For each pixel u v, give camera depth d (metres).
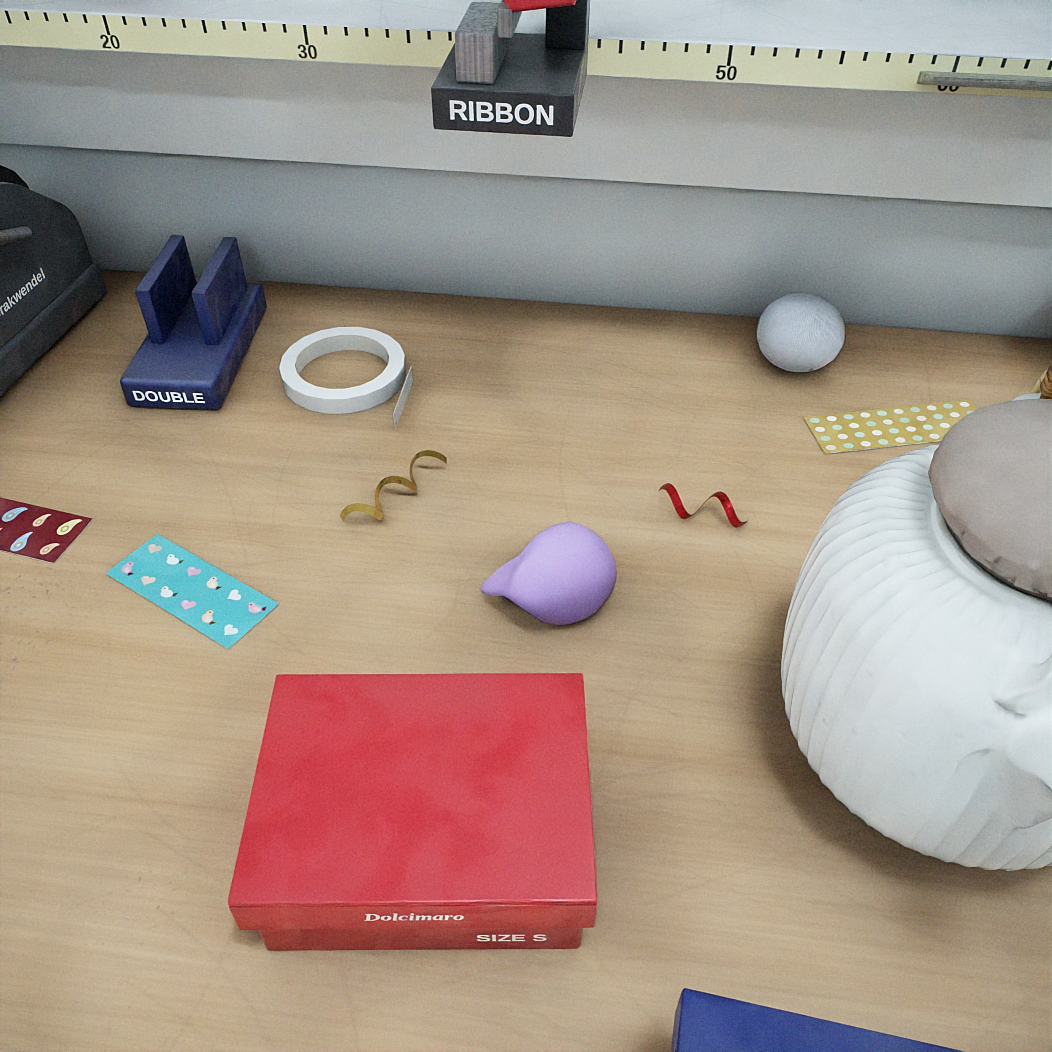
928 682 0.310
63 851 0.397
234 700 0.450
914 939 0.372
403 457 0.572
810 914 0.379
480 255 0.677
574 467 0.566
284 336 0.661
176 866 0.393
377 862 0.341
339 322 0.673
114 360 0.641
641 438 0.585
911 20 0.461
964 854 0.348
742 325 0.672
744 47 0.440
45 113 0.625
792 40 0.441
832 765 0.364
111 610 0.488
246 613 0.486
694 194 0.626
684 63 0.448
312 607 0.490
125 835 0.402
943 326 0.668
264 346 0.653
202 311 0.597
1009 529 0.293
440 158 0.611
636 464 0.568
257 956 0.367
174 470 0.563
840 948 0.370
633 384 0.623
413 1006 0.355
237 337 0.626
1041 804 0.292
